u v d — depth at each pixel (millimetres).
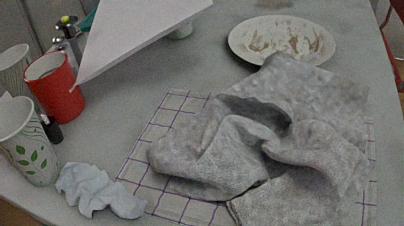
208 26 630
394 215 279
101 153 403
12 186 371
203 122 411
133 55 579
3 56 454
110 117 455
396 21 1527
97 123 448
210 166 298
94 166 375
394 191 301
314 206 283
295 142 335
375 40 538
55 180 374
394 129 369
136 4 506
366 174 313
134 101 475
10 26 1566
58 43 628
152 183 358
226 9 685
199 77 501
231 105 371
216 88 475
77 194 335
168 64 540
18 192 362
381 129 373
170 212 326
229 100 360
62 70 407
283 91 415
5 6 1487
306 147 309
